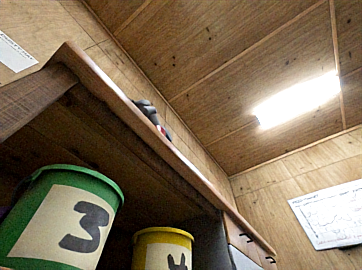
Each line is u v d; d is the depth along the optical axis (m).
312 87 2.681
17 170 0.677
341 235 2.333
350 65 2.479
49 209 0.313
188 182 0.725
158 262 0.504
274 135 3.279
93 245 0.333
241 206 3.407
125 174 0.692
